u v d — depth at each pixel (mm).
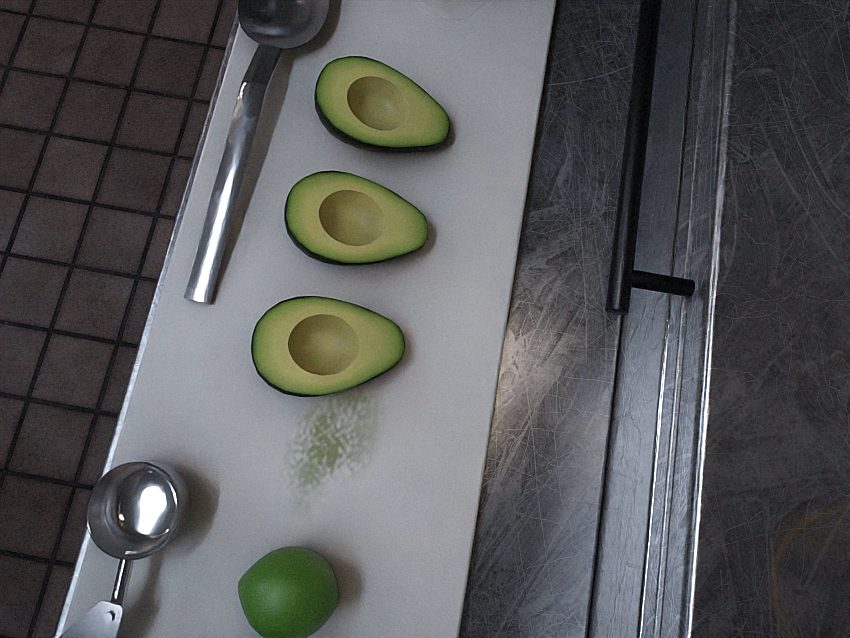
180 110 1379
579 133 413
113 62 1403
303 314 334
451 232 381
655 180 370
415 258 377
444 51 410
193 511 340
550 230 396
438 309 370
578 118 415
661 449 290
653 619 265
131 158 1350
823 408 264
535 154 408
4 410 1219
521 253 392
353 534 339
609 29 432
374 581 334
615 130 414
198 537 337
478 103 402
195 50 1415
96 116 1371
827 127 296
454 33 414
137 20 1429
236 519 340
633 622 284
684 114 340
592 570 350
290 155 390
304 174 388
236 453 348
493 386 360
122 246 1303
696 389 271
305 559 304
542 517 356
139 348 373
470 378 360
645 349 334
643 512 296
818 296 276
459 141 395
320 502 343
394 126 380
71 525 1173
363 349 341
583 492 359
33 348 1249
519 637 341
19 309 1267
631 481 319
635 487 312
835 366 269
